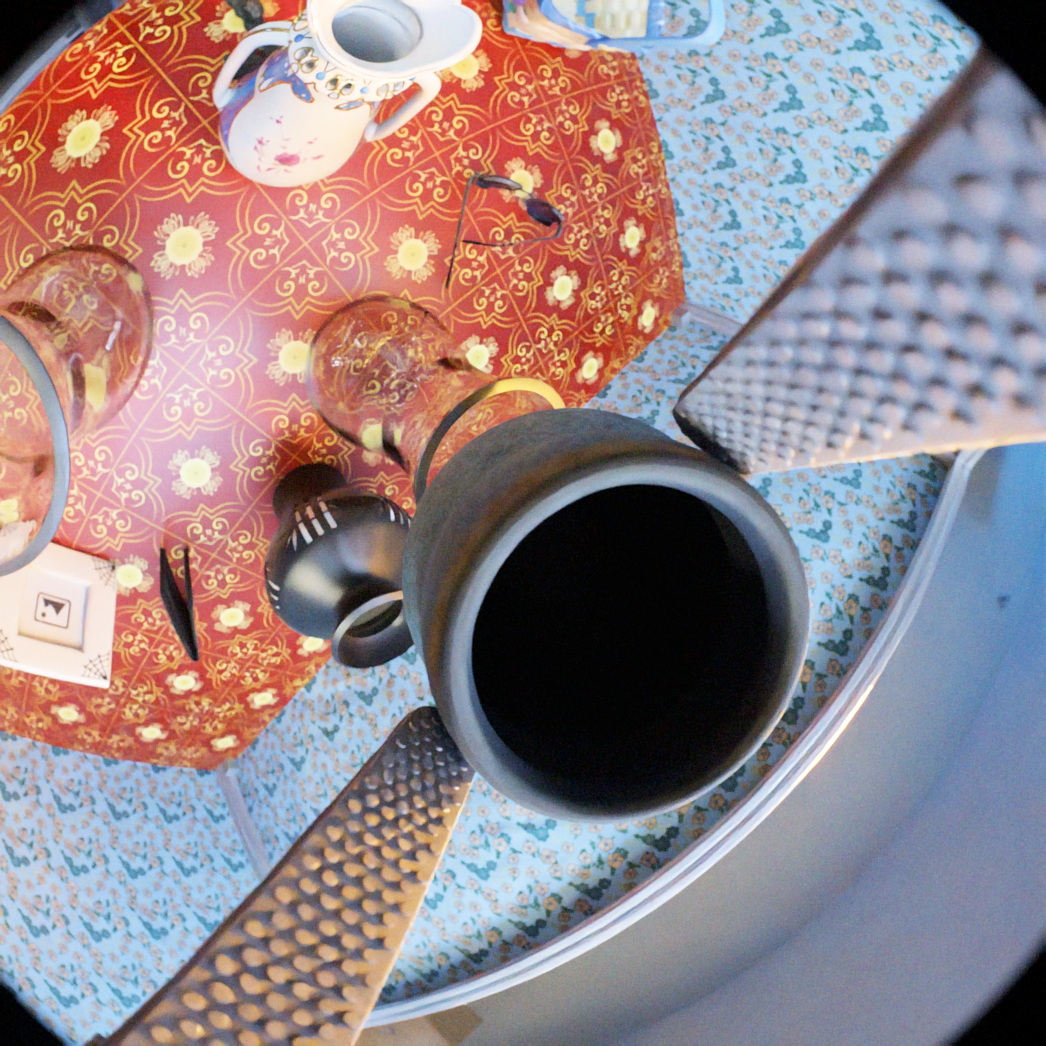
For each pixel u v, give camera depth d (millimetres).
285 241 268
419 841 65
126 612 348
